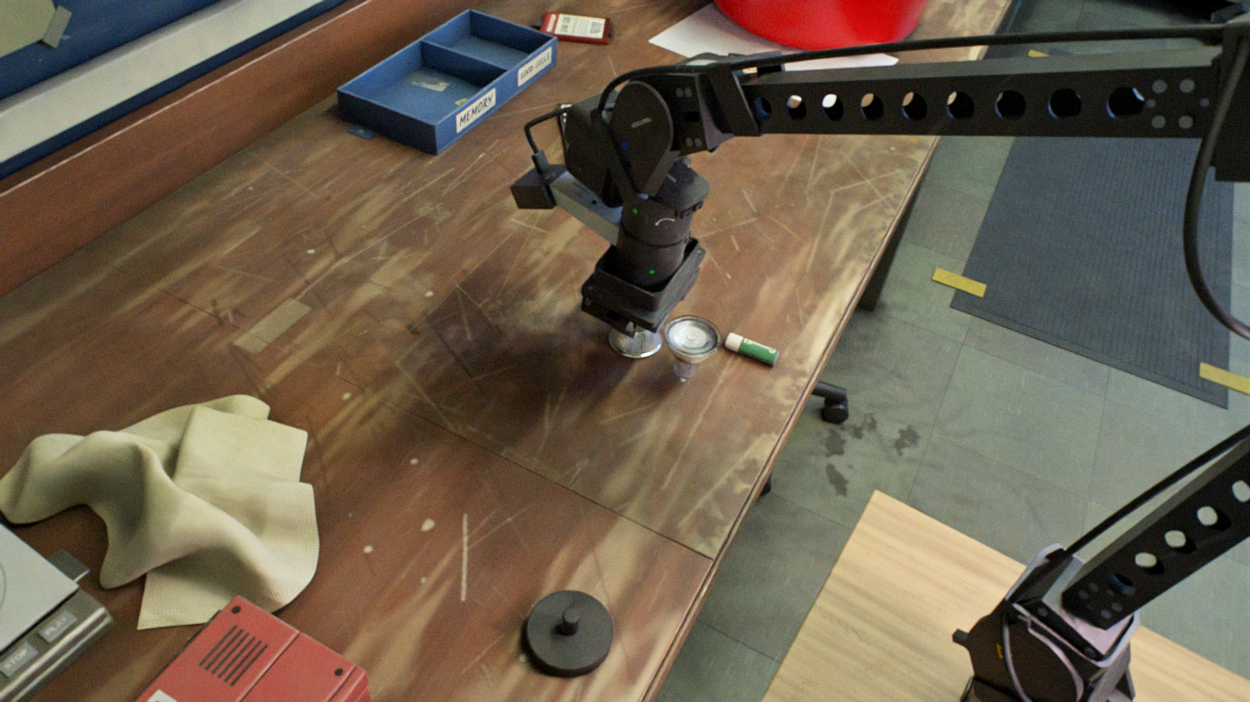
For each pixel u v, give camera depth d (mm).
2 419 715
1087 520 1670
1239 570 1617
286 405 749
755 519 1613
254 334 804
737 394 798
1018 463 1757
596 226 754
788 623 1471
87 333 789
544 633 609
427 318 836
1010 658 573
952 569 819
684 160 710
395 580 642
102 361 767
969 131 476
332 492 691
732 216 989
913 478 1709
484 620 625
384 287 862
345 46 1091
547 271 898
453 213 954
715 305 881
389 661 599
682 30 1307
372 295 853
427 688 588
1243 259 2310
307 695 533
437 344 813
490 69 1116
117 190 878
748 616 1475
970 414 1841
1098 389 1923
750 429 770
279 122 1040
